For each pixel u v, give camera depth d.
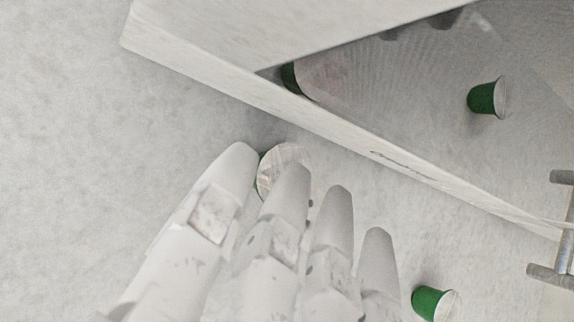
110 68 0.155
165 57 0.137
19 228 0.143
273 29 0.083
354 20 0.068
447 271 0.307
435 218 0.291
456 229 0.308
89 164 0.154
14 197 0.141
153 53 0.137
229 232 0.073
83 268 0.157
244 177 0.088
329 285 0.085
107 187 0.159
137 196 0.166
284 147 0.173
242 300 0.067
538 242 0.397
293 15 0.073
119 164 0.161
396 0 0.058
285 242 0.085
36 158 0.144
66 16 0.145
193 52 0.119
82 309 0.158
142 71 0.162
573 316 0.394
